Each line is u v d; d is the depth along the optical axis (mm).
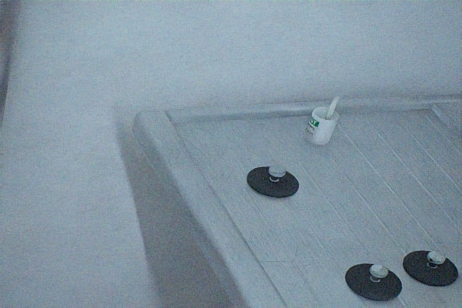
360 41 1802
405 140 1686
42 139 1726
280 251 1422
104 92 1698
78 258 1958
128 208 1907
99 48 1633
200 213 1432
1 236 1852
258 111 1651
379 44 1822
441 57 1894
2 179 1759
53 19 1568
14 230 1852
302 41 1759
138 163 1835
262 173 1537
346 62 1826
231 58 1735
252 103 1822
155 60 1686
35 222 1855
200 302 2174
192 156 1534
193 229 1441
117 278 2034
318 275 1399
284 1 1687
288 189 1520
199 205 1443
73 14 1573
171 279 2090
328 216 1499
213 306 2198
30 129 1703
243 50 1731
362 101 1724
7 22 1481
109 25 1609
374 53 1833
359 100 1725
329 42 1780
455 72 1934
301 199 1519
